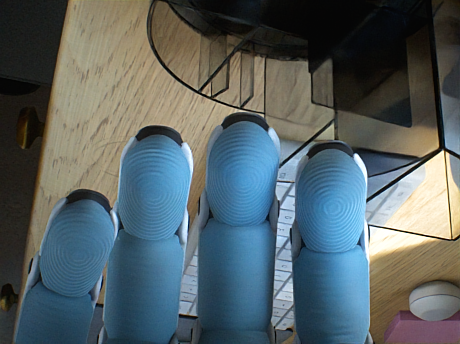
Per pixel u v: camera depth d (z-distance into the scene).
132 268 0.178
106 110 0.544
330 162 0.174
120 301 0.180
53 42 0.976
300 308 0.189
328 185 0.173
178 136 0.171
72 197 0.158
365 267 0.189
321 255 0.184
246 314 0.188
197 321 0.195
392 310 0.876
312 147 0.179
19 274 1.339
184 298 0.793
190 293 0.783
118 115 0.549
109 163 0.603
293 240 0.189
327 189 0.173
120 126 0.561
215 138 0.177
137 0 0.451
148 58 0.496
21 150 1.431
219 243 0.186
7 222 1.369
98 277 0.166
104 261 0.161
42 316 0.165
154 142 0.167
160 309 0.181
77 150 0.587
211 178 0.178
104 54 0.492
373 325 0.917
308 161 0.178
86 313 0.168
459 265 0.774
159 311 0.181
